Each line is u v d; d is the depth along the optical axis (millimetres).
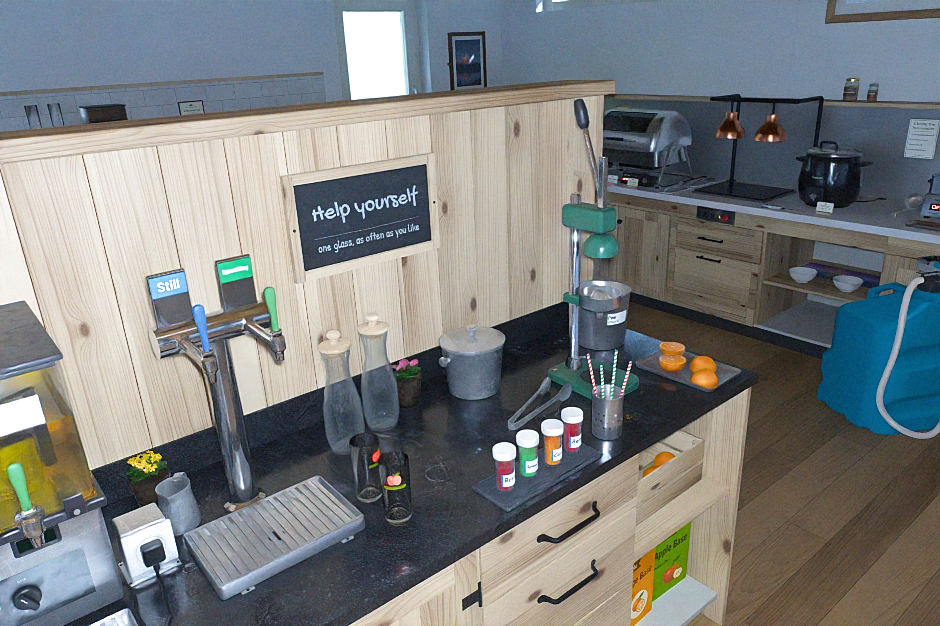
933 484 2880
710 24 4644
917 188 3936
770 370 3915
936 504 2759
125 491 1490
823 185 3833
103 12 4227
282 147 1530
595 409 1617
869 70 3979
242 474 1414
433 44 5761
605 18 5277
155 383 1484
